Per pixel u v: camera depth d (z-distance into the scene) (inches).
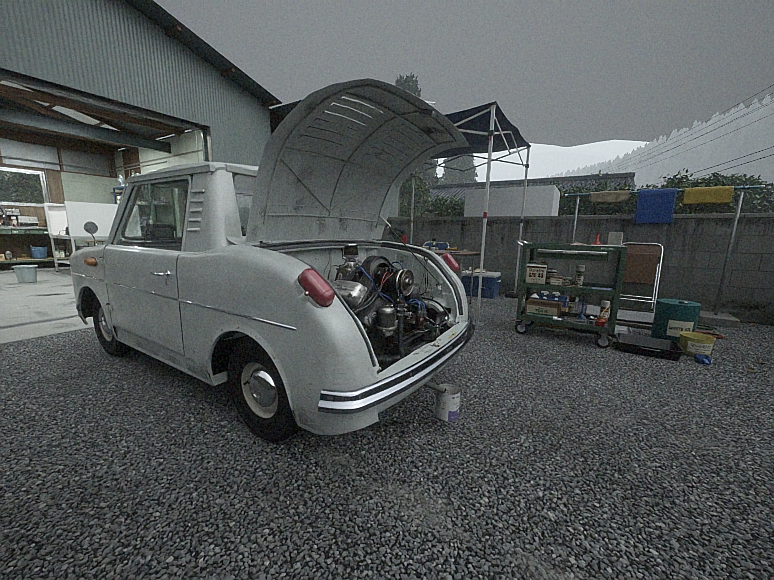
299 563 37.58
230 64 171.19
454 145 73.60
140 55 148.29
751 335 128.29
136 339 79.62
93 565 37.28
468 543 40.30
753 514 45.87
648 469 53.72
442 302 80.28
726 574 37.66
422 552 39.31
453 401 60.58
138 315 74.68
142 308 72.95
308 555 38.73
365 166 73.20
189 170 62.44
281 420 54.18
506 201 201.71
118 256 76.68
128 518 43.11
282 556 38.48
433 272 81.17
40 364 89.94
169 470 51.57
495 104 119.82
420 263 82.79
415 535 41.46
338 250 78.64
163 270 65.10
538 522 43.65
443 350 60.56
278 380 53.16
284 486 48.68
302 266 47.27
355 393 43.69
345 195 74.45
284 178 58.04
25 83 125.72
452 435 61.72
